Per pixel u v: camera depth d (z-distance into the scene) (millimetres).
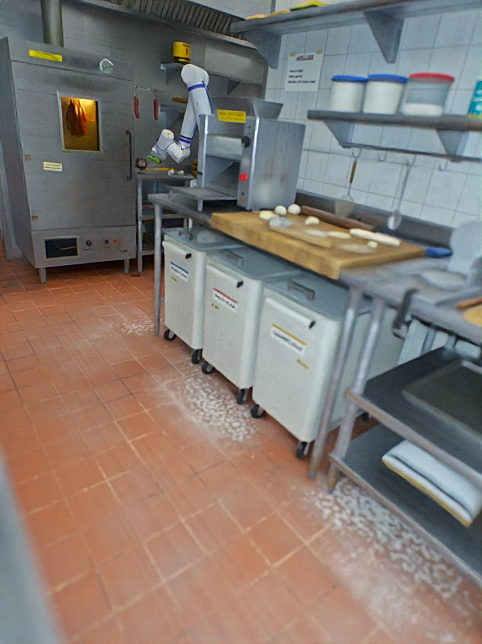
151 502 1495
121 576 1242
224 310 1971
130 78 2983
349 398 1410
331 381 1471
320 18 1870
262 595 1236
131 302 3095
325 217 1875
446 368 1570
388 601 1259
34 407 1897
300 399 1660
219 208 2094
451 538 1256
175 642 1099
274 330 1696
